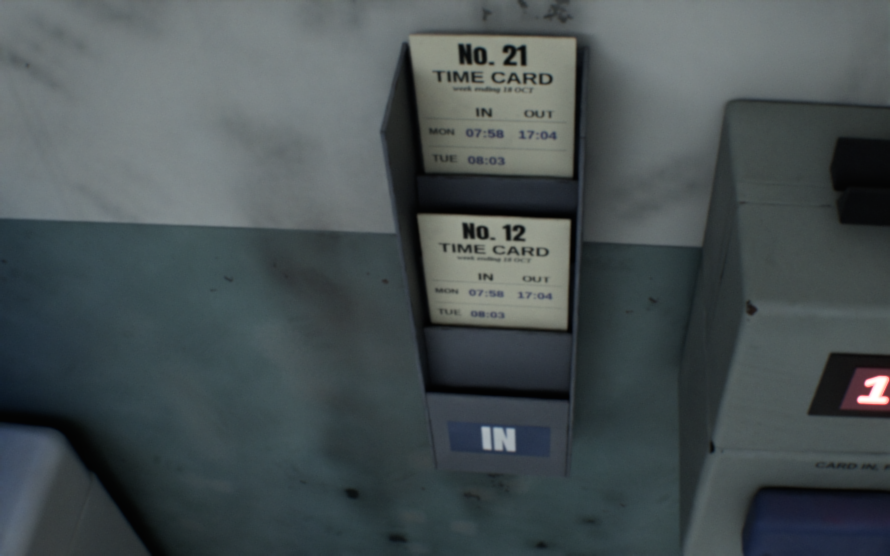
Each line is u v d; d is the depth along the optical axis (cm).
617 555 99.5
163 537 110.5
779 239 47.1
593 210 62.9
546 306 62.4
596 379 76.6
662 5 50.9
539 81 53.5
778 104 53.5
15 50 58.3
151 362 82.7
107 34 56.6
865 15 49.5
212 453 93.3
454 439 70.6
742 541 58.0
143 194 66.9
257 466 94.1
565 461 71.2
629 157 59.2
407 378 79.5
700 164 58.9
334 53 56.0
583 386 77.5
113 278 74.5
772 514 54.3
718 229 55.3
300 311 74.6
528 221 56.9
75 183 66.8
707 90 54.7
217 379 83.3
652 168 59.6
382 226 66.4
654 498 89.7
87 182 66.6
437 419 68.9
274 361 80.1
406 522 99.1
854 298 44.4
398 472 91.4
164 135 62.4
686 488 63.5
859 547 54.6
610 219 63.3
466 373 67.3
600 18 52.0
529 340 63.7
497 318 63.9
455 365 66.8
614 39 52.9
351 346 77.2
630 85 55.1
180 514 105.0
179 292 74.7
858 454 53.2
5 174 67.0
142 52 57.4
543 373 66.3
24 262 74.4
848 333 45.0
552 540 98.4
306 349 78.3
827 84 53.2
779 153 50.9
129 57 57.8
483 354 65.4
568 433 68.4
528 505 93.3
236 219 67.7
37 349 83.7
